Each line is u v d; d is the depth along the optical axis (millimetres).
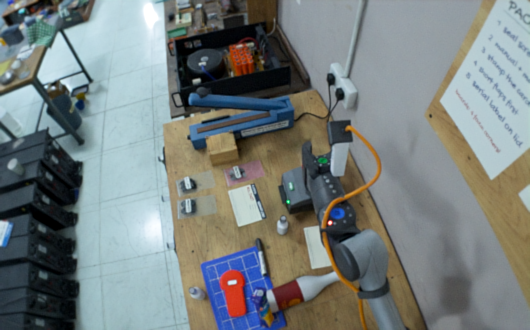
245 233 1077
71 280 1767
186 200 1132
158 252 1906
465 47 496
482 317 587
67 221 2004
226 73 1634
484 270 575
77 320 1647
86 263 1863
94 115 2613
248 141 1296
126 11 3682
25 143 1860
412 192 848
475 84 499
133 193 2151
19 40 1985
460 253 661
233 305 925
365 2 818
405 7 650
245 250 1040
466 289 647
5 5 4136
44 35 1988
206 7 2083
